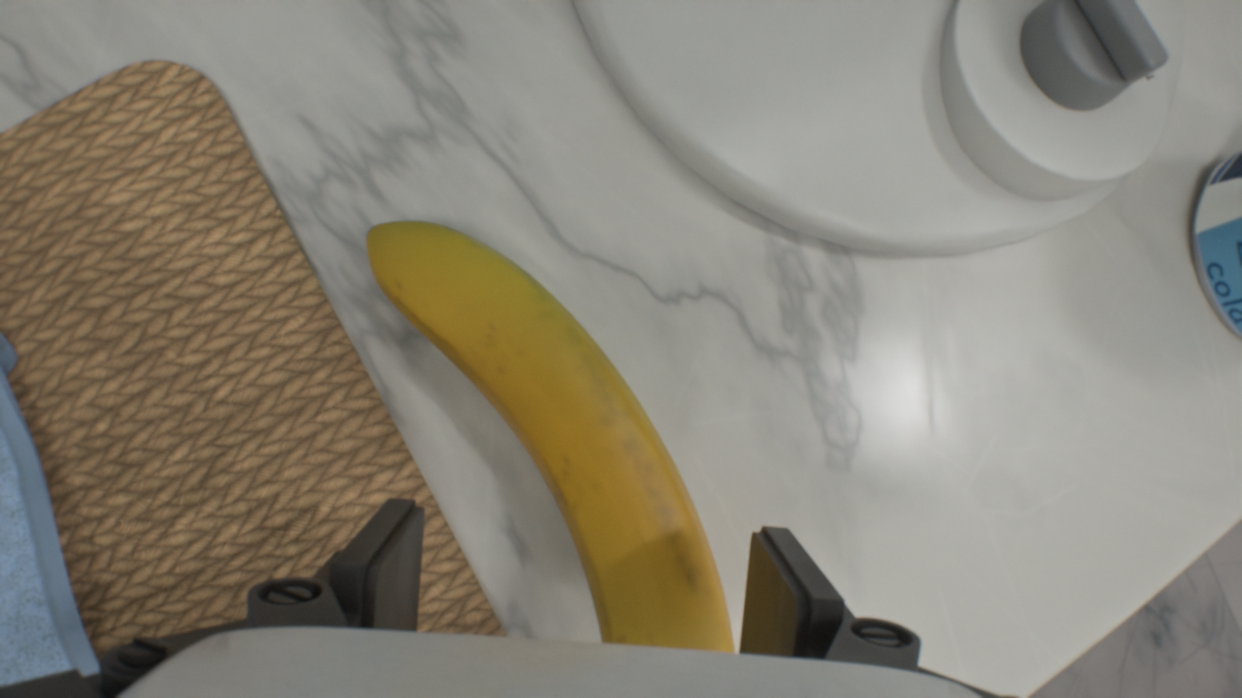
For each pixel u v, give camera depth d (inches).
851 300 9.07
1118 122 8.18
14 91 8.20
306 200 8.45
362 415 8.10
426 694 3.04
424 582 7.97
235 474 7.88
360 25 8.77
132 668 3.94
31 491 7.27
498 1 9.00
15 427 7.40
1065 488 9.10
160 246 8.06
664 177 8.98
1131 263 9.60
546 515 8.34
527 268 8.65
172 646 4.24
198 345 7.99
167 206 8.12
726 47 8.37
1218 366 9.60
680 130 8.50
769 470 8.70
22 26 8.30
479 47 8.91
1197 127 10.03
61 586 7.00
